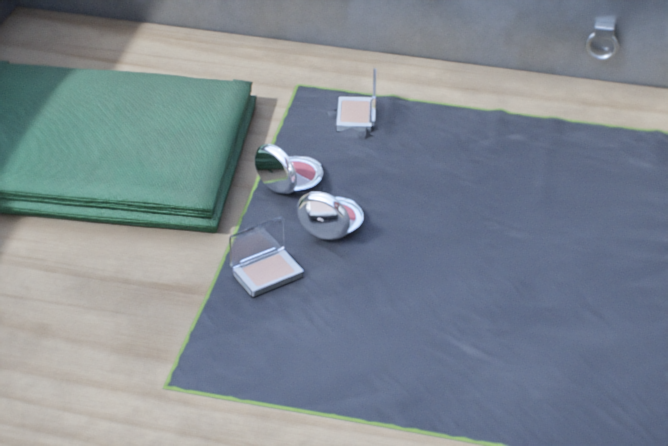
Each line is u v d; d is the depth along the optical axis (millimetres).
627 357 1743
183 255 1886
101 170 1949
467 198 1985
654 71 2191
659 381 1712
